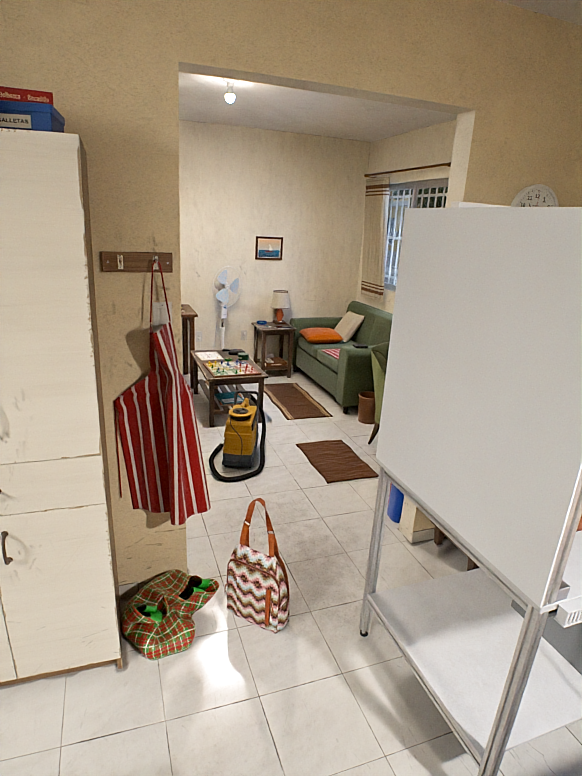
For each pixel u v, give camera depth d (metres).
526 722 1.414
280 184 5.000
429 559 2.490
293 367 5.575
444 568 2.428
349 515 2.842
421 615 1.816
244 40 1.598
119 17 1.463
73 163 1.213
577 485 0.976
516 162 2.091
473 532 1.278
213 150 4.684
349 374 4.207
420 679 1.587
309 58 1.683
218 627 2.001
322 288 5.525
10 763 1.431
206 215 4.858
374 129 4.500
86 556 1.572
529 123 2.051
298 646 1.930
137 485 1.979
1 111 1.218
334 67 1.720
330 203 5.239
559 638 1.660
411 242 1.467
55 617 1.606
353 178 5.234
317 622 2.055
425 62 1.821
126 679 1.742
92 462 1.479
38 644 1.617
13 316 1.279
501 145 2.041
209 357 4.375
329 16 1.659
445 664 1.608
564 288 0.970
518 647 1.163
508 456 1.145
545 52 1.970
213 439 3.732
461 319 1.275
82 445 1.452
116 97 1.531
